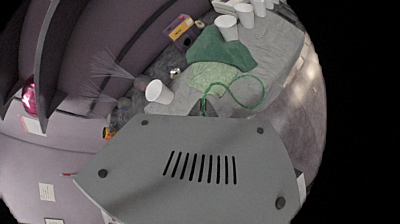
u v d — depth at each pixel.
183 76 0.367
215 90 0.241
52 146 0.891
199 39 0.269
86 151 1.248
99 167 0.055
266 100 0.203
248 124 0.059
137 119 0.099
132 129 0.086
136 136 0.077
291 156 0.313
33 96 0.216
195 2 0.283
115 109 0.729
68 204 0.646
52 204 0.488
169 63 0.436
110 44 0.391
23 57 0.177
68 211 0.580
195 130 0.070
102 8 0.239
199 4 0.291
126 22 0.328
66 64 0.367
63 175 0.820
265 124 0.052
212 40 0.210
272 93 0.184
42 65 0.155
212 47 0.215
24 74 0.240
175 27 0.282
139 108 0.518
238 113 0.226
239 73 0.221
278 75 0.132
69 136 0.848
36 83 0.166
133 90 0.601
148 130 0.081
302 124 0.259
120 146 0.070
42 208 0.345
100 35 0.337
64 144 0.938
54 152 0.906
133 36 0.389
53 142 0.834
